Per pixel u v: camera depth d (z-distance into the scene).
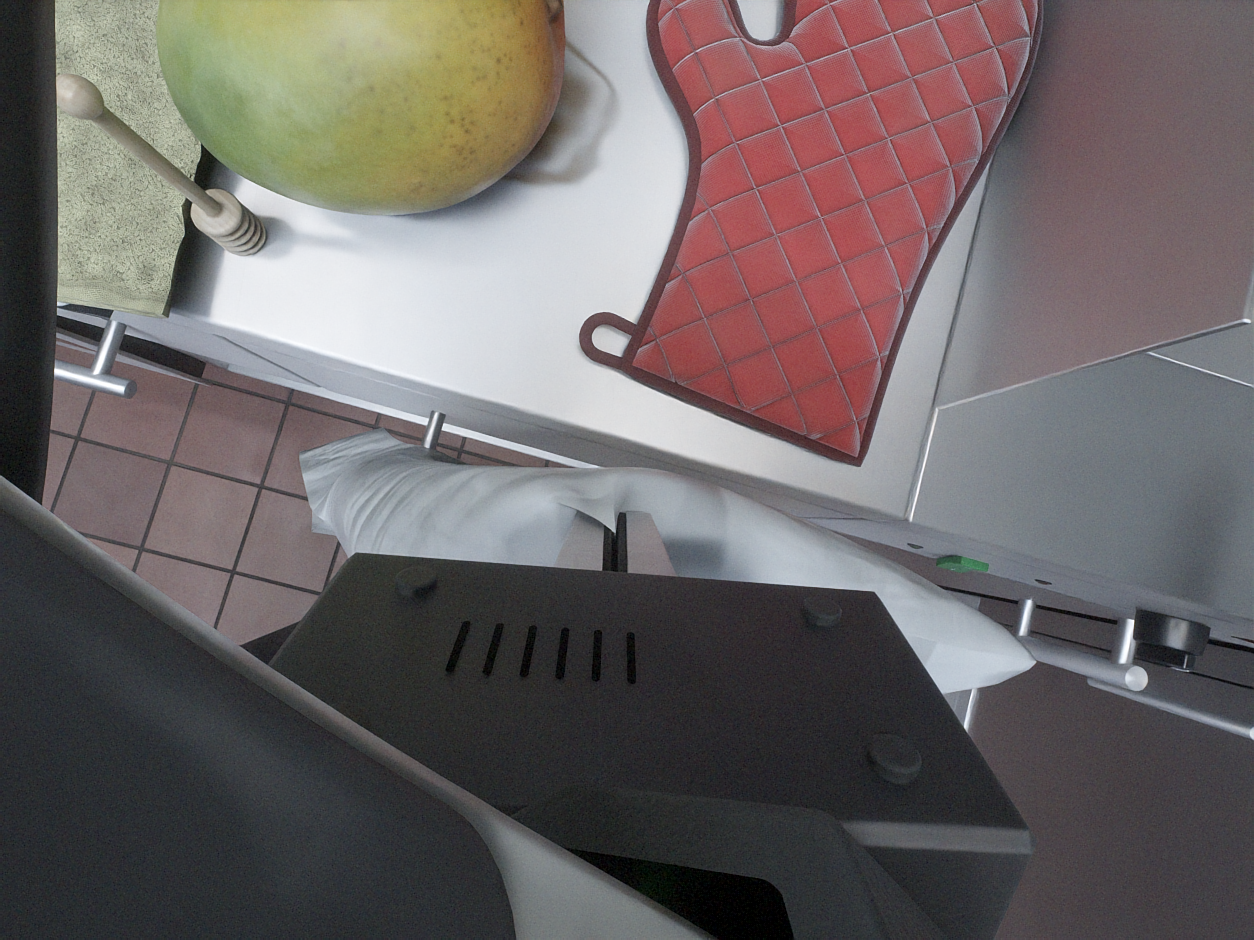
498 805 0.068
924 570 0.735
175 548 1.138
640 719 0.082
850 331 0.315
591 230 0.331
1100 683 0.724
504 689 0.084
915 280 0.329
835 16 0.322
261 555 1.153
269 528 1.157
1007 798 0.077
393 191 0.255
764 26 0.347
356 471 0.321
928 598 0.234
